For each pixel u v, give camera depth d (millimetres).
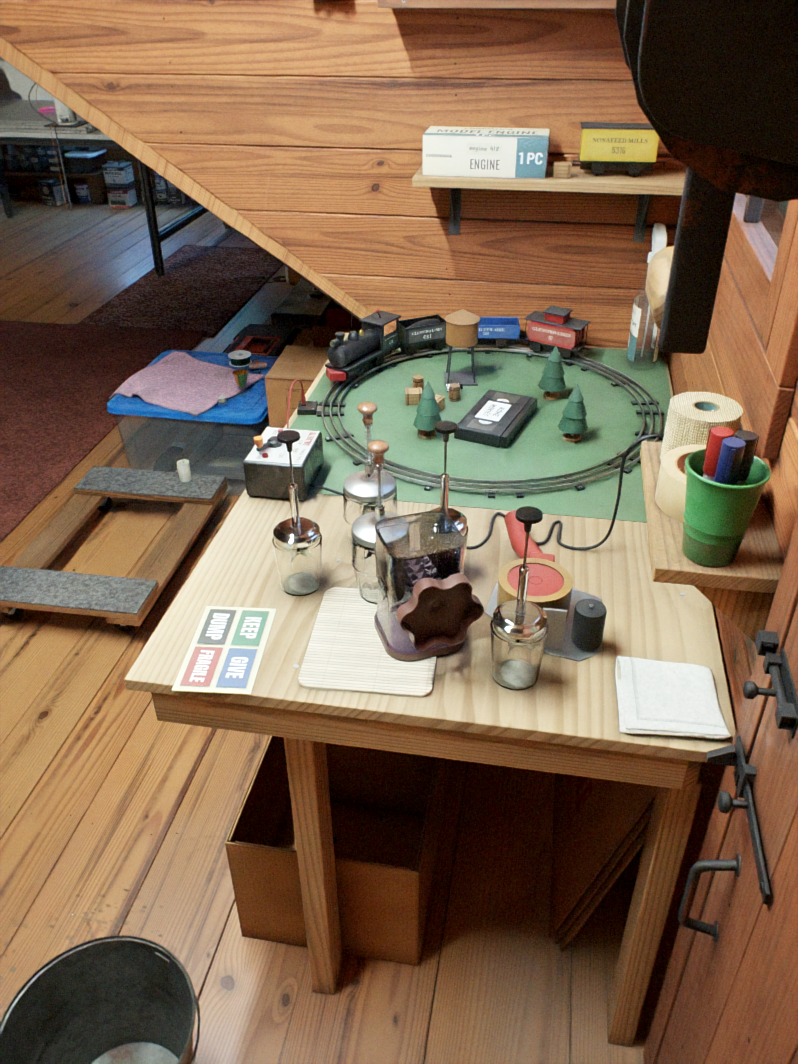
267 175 1968
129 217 6006
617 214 1882
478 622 1211
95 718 2086
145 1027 1446
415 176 1773
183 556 2490
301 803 1256
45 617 2403
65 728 2059
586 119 1793
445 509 1234
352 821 1828
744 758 929
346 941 1567
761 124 238
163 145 1973
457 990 1535
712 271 395
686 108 239
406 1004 1515
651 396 1788
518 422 1665
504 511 1449
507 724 1051
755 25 226
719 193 377
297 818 1276
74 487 2739
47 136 4573
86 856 1767
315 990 1529
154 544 2695
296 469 1439
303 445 1492
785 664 821
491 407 1717
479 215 1934
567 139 1819
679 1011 1152
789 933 745
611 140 1713
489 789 1901
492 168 1753
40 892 1701
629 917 1342
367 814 1842
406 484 1523
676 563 922
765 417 991
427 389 1618
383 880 1448
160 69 1885
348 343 1828
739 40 229
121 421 3402
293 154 1933
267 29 1806
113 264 5108
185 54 1860
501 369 1935
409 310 2081
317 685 1104
